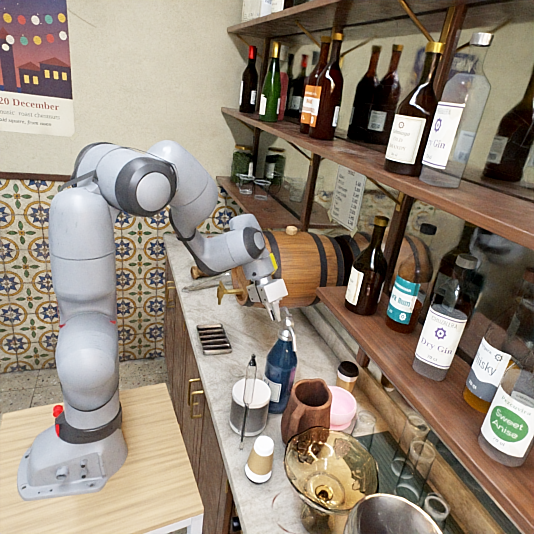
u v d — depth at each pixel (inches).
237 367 54.72
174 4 78.03
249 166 88.91
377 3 40.30
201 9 79.76
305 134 56.93
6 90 75.31
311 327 66.22
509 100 33.34
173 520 33.76
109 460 35.75
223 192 96.65
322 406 40.17
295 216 73.40
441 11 40.00
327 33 61.10
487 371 30.06
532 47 31.54
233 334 61.64
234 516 46.39
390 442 45.91
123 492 35.20
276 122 69.17
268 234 54.94
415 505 28.18
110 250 29.30
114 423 35.25
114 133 83.93
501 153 34.07
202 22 80.72
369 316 42.74
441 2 36.90
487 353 29.93
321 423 40.75
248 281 52.36
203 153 91.36
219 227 100.06
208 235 98.44
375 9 43.11
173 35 80.06
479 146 36.08
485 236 35.68
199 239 40.60
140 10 76.72
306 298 55.31
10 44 72.80
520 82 32.45
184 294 70.85
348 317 41.99
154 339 107.42
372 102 50.76
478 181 36.24
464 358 38.19
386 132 48.26
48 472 34.05
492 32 34.75
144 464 37.85
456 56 38.33
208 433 53.65
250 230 41.57
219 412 47.03
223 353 57.10
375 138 50.32
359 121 53.53
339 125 58.32
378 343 38.27
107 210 28.56
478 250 36.40
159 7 77.47
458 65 38.12
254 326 64.37
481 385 30.59
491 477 26.01
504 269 34.04
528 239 22.95
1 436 38.81
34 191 83.71
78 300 29.37
